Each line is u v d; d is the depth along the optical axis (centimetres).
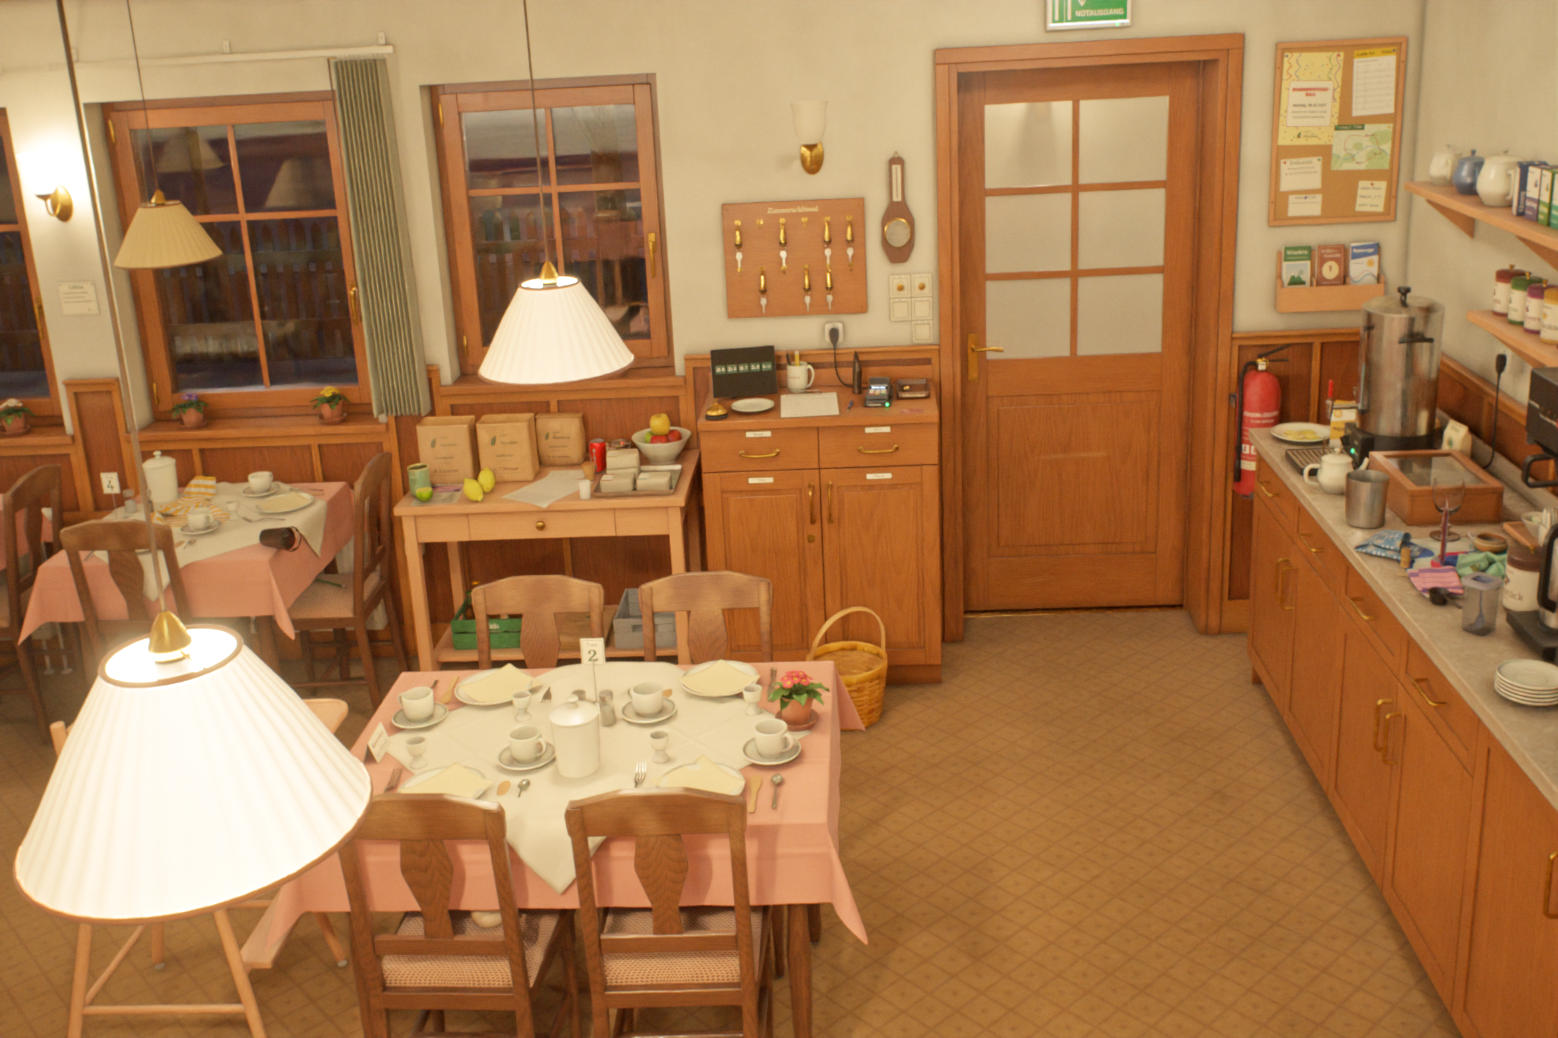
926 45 541.5
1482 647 356.4
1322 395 569.5
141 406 601.9
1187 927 417.9
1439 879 367.5
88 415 597.2
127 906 142.4
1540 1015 312.5
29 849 149.9
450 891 321.1
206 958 428.6
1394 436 471.9
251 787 148.3
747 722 374.0
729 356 561.1
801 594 555.3
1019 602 627.7
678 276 569.9
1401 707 389.3
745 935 320.9
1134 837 462.1
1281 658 504.9
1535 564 366.2
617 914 351.3
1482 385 479.0
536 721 380.7
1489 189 442.5
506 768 358.4
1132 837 462.1
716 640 421.9
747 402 553.4
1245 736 517.9
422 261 573.3
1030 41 539.3
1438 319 463.2
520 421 564.7
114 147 581.1
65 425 599.6
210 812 145.5
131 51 556.6
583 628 573.4
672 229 565.0
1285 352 565.6
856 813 483.9
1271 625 518.9
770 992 368.4
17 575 542.5
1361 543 416.7
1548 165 418.4
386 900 338.3
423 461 558.3
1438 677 364.4
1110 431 605.3
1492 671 344.4
